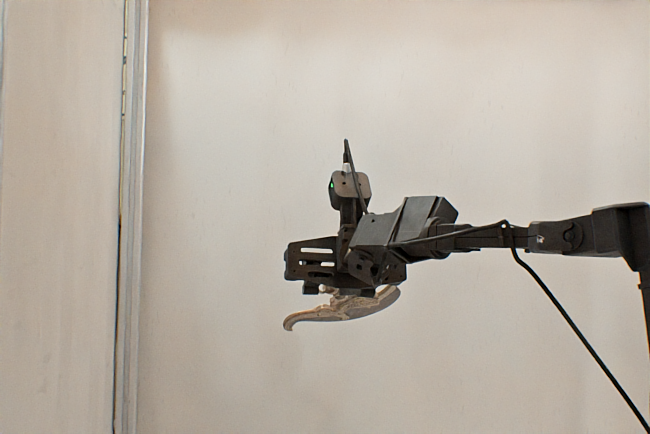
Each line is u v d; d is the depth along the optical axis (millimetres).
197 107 1856
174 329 1837
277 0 1871
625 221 1038
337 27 1876
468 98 1890
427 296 1866
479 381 1869
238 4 1867
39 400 1176
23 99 1050
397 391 1853
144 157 1844
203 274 1846
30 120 1075
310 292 1424
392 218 1274
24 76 1052
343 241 1383
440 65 1886
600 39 1911
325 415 1847
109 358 1768
